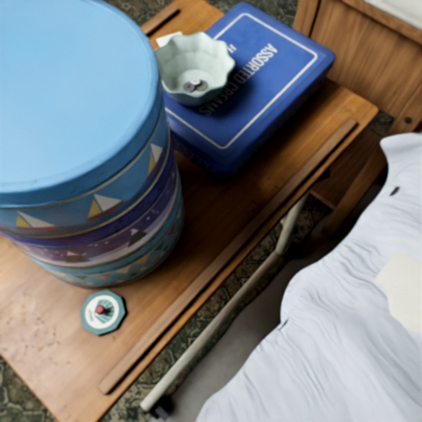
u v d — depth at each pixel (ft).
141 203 1.331
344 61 2.511
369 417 0.855
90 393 1.614
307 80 2.041
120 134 1.085
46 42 1.224
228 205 1.954
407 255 1.079
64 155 1.058
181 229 1.890
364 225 1.253
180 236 1.888
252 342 3.701
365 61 2.413
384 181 4.392
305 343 1.046
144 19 5.418
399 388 0.834
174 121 1.944
